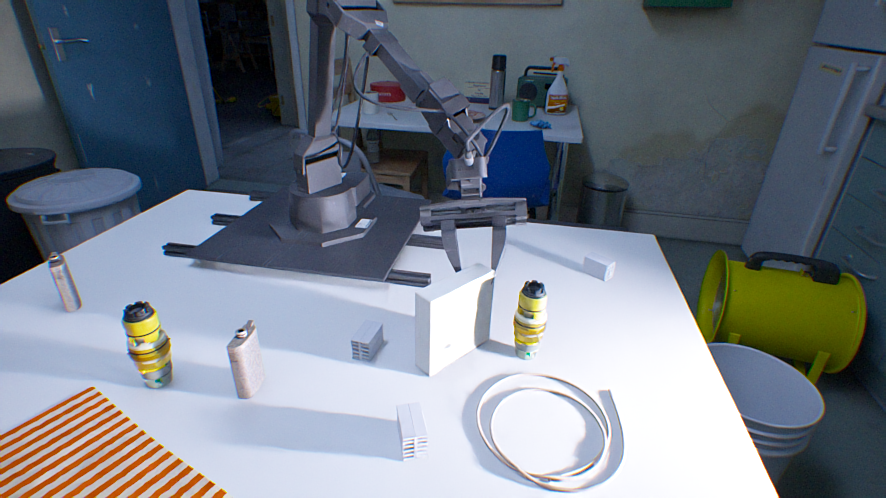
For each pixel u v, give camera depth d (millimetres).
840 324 1531
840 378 1752
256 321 729
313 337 696
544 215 2925
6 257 2125
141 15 2736
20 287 804
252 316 741
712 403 592
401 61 724
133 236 985
